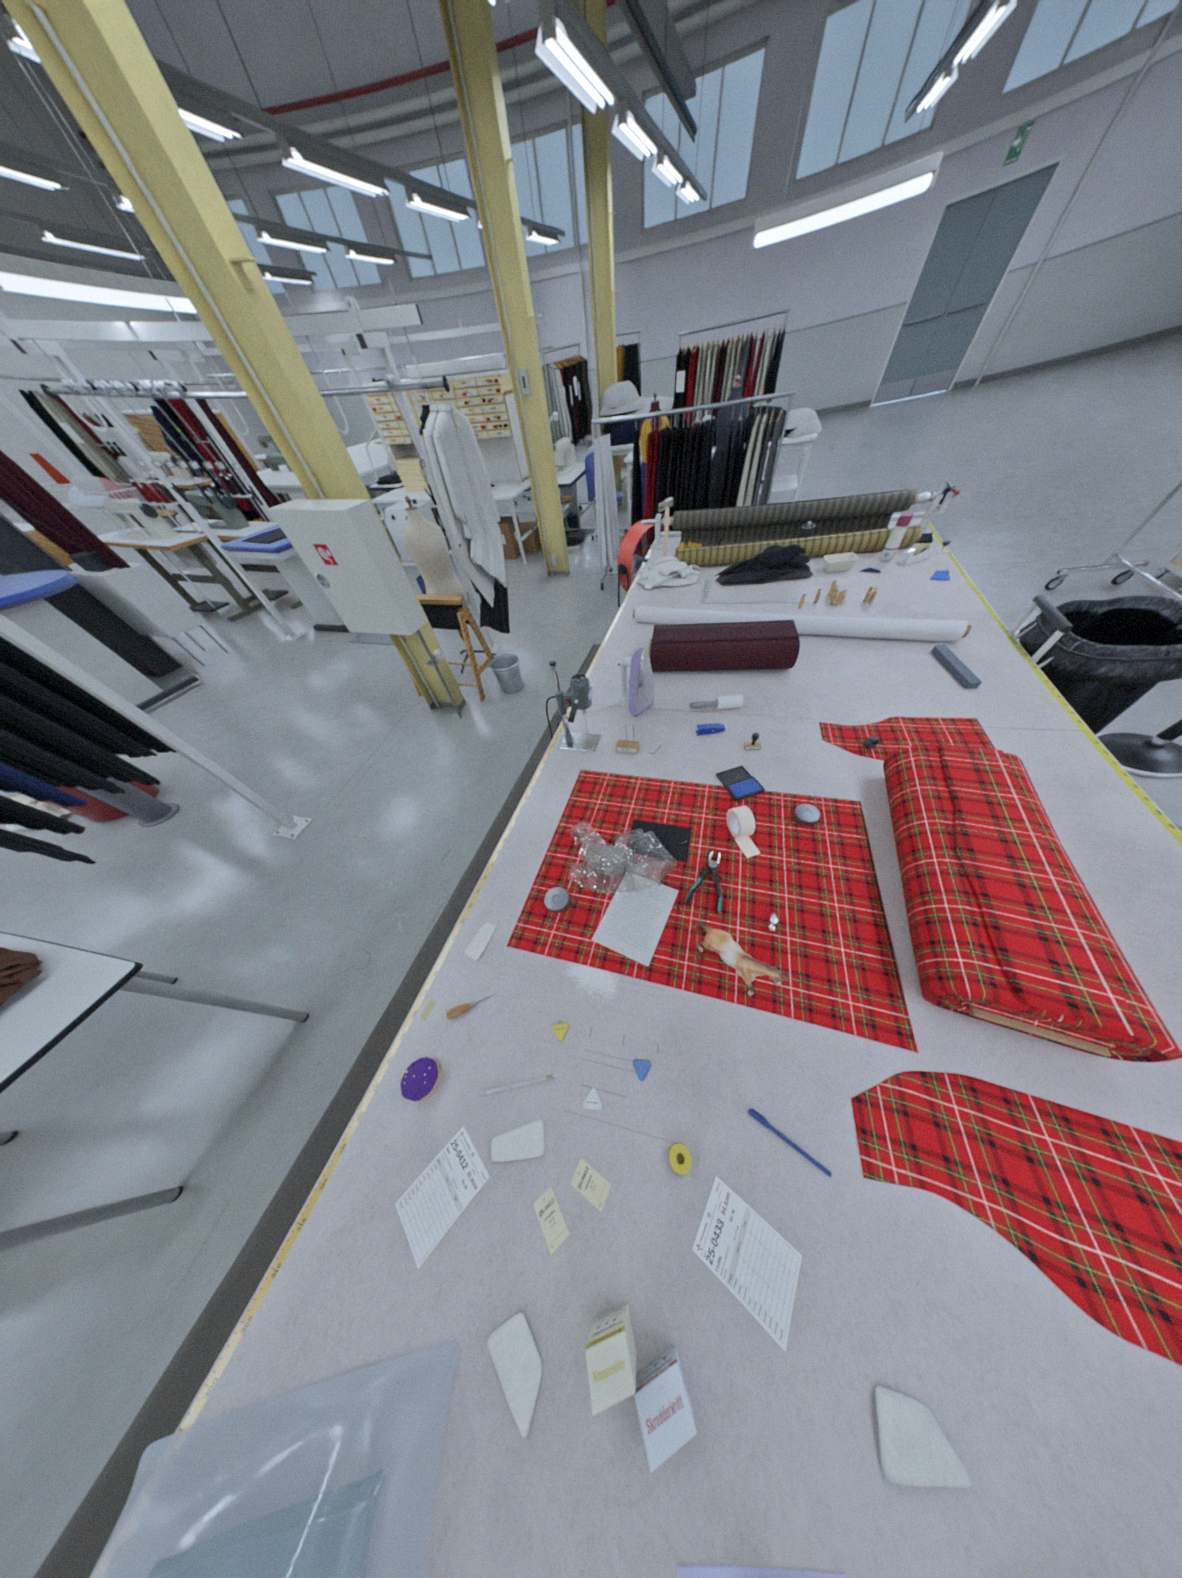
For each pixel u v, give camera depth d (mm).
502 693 3465
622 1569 521
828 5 7237
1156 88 7275
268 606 4368
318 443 2101
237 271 1712
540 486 4520
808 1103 745
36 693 1774
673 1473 546
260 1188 1462
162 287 2829
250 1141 1551
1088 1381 572
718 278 8899
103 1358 1294
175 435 3801
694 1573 515
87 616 3763
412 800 2681
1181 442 5176
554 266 9336
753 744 1363
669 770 1355
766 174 8085
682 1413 541
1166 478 4618
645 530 3668
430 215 9456
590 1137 742
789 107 7698
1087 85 7267
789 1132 722
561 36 2936
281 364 1857
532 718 3173
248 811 2765
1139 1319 597
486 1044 858
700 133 8051
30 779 1753
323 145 4409
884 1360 581
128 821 2804
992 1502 530
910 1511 528
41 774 1927
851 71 7502
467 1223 691
